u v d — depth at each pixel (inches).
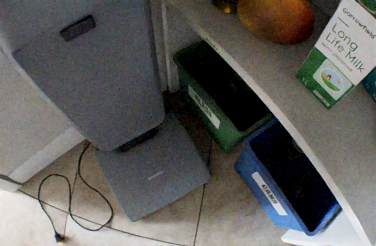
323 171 11.55
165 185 24.88
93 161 28.21
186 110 31.81
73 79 9.81
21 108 17.33
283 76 13.74
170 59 25.52
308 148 11.95
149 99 15.99
